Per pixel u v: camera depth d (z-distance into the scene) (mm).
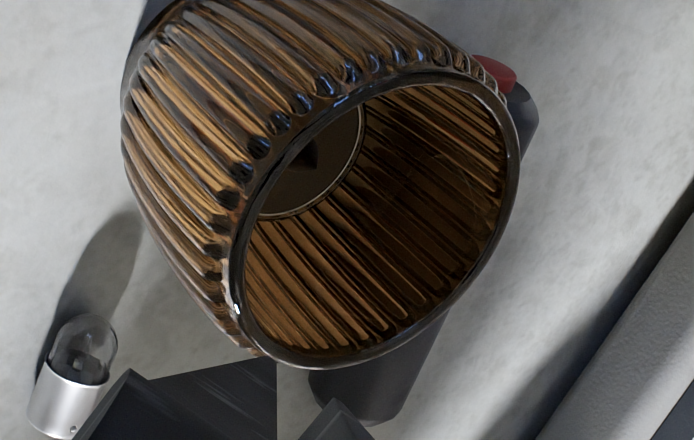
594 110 393
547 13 360
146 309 336
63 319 323
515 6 352
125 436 100
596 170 408
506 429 456
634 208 430
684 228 435
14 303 312
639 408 430
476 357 425
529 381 449
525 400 453
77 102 293
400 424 421
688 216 449
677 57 401
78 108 294
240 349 363
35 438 338
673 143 423
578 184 407
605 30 377
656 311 434
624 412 433
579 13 367
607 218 424
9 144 289
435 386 421
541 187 398
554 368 453
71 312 323
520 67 365
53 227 307
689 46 402
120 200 314
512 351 434
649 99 404
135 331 338
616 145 407
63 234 310
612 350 441
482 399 439
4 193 295
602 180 413
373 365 356
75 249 314
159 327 342
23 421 333
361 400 362
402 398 368
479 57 337
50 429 319
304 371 382
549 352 446
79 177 304
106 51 290
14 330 316
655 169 425
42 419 319
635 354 435
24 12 275
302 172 294
